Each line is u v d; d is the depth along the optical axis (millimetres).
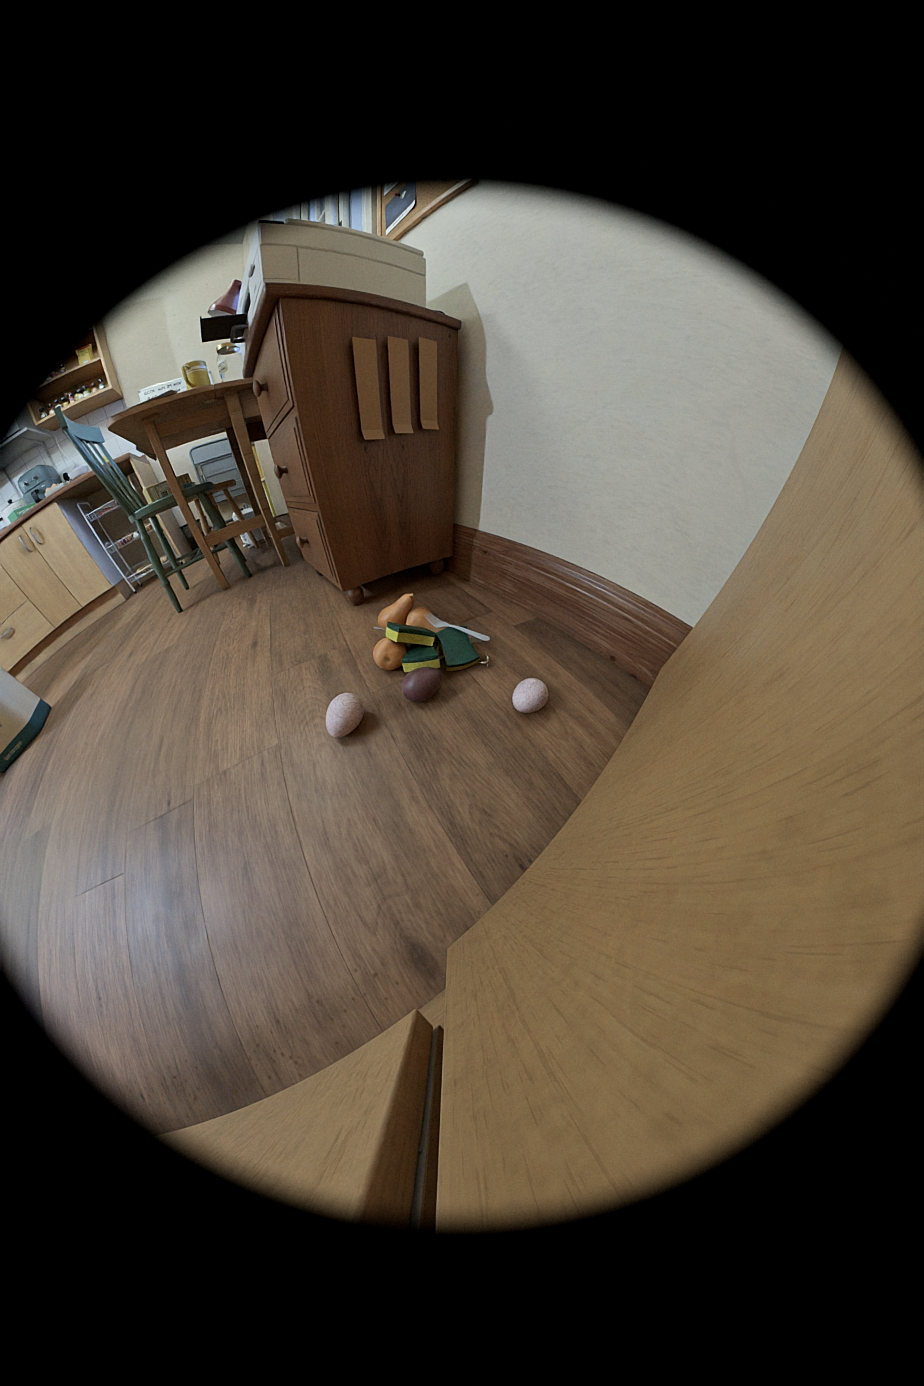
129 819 241
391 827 303
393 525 528
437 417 383
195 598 780
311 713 412
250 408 399
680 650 325
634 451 258
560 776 354
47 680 460
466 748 381
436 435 416
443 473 503
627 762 209
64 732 312
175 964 140
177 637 587
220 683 453
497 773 357
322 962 192
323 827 295
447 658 463
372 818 309
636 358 148
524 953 86
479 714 422
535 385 273
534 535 509
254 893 227
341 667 486
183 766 322
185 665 494
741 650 107
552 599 561
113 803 248
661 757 139
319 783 334
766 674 70
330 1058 120
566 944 71
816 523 53
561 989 50
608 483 325
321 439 297
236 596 740
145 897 179
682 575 324
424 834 300
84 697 405
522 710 391
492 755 375
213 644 549
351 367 223
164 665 497
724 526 229
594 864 111
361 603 648
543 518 465
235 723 389
